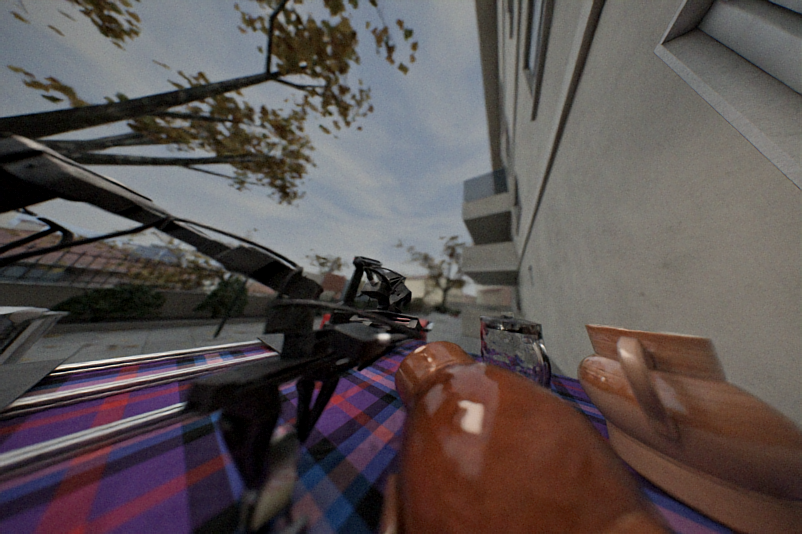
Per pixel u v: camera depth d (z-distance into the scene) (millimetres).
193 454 176
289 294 193
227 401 113
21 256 168
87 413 214
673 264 439
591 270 847
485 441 98
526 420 104
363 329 168
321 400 172
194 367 323
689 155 382
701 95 351
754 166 288
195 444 186
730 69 330
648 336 219
